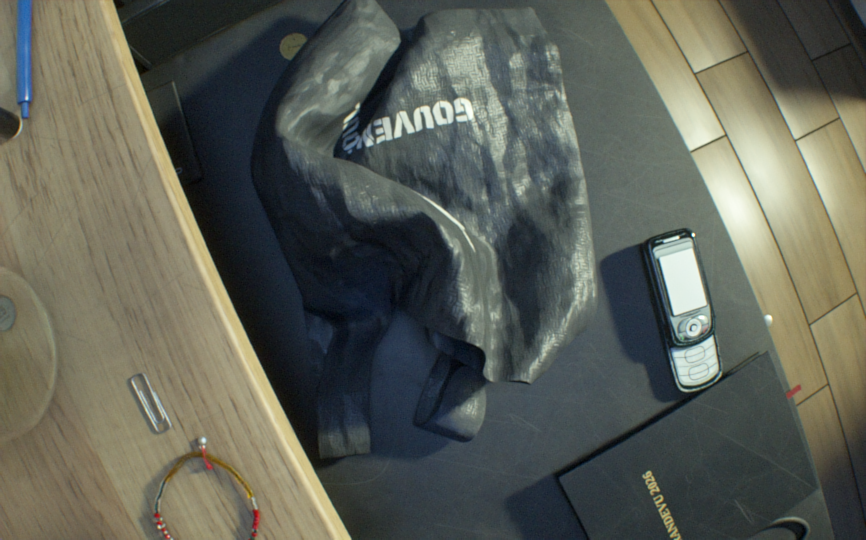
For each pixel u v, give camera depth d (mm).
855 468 1309
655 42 1345
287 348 570
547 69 559
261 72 579
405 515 564
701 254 570
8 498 329
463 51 540
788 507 537
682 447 541
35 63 337
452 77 539
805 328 1322
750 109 1339
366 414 531
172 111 568
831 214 1330
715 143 1337
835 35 1344
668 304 546
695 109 1340
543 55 555
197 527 328
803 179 1333
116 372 331
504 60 549
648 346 568
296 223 473
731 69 1342
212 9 527
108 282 332
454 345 490
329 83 493
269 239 573
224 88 578
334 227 464
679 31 1346
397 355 569
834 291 1324
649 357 567
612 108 575
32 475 329
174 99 568
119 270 332
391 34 541
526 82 558
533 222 558
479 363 502
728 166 1335
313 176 454
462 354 495
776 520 554
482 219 569
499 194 566
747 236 1330
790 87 1340
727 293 569
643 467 540
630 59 576
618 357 568
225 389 330
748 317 568
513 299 538
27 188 335
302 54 508
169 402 330
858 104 1338
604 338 568
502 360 503
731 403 541
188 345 331
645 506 539
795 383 1318
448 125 549
